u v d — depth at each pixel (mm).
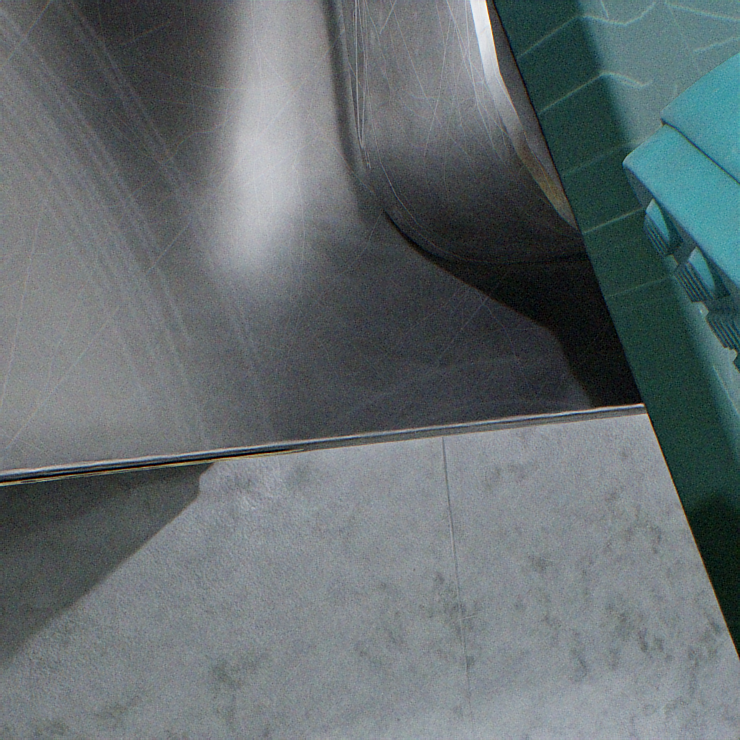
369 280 282
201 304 266
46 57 246
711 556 203
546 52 173
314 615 1213
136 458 264
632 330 189
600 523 1348
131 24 252
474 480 1273
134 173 256
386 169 262
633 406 318
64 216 251
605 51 165
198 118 261
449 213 253
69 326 254
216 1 259
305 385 278
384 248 283
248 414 273
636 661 1392
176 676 1160
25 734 1105
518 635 1319
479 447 1271
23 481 274
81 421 258
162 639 1149
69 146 250
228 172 265
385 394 287
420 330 289
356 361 283
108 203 255
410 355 288
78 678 1120
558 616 1338
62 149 250
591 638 1361
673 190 64
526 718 1336
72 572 1106
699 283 64
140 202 258
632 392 317
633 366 194
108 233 256
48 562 1096
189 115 260
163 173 259
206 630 1167
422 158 245
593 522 1344
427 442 1244
